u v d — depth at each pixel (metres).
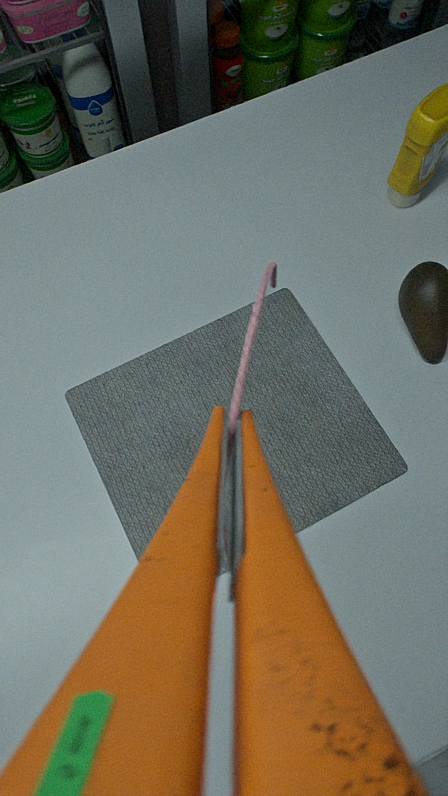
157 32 0.775
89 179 0.733
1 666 0.518
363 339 0.637
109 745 0.070
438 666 0.510
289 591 0.099
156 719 0.074
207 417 0.602
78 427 0.601
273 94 0.783
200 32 0.751
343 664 0.086
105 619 0.089
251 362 0.625
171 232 0.699
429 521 0.559
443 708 0.498
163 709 0.075
